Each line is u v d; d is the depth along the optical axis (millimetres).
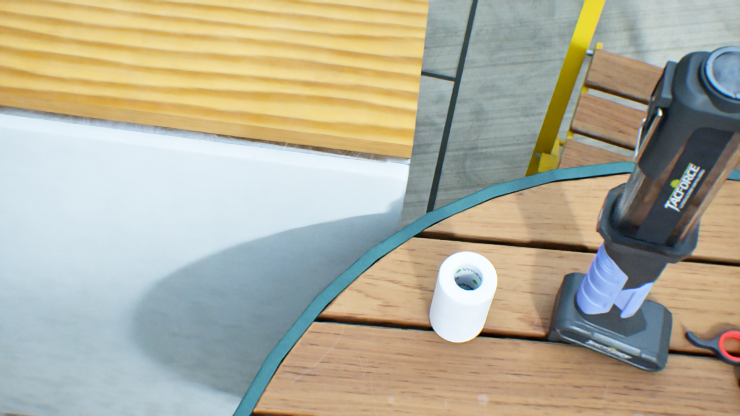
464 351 926
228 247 1112
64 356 1416
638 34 2016
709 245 985
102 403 1554
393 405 901
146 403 1536
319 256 1107
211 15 1007
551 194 1001
